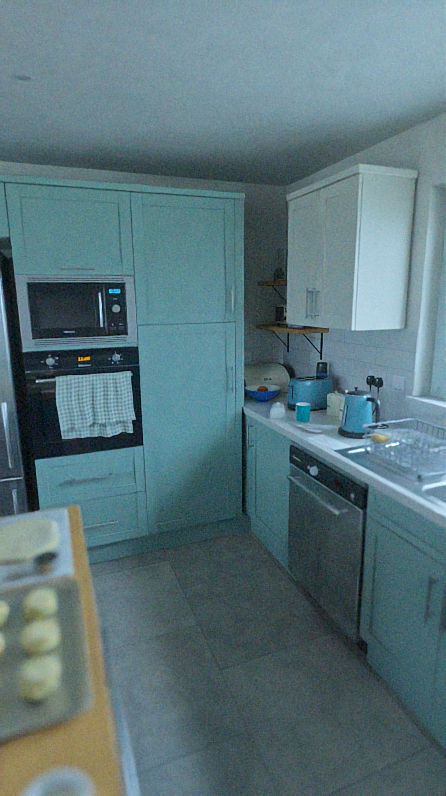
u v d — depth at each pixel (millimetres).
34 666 797
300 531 2305
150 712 1749
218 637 2131
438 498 1651
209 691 1839
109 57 1507
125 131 2178
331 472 1984
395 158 2287
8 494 2354
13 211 2165
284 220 3354
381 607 1788
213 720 1713
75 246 2304
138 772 1529
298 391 2659
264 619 2246
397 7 1262
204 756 1579
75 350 2375
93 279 2359
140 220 2388
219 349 2709
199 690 1845
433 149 2065
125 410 2466
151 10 1263
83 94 1778
